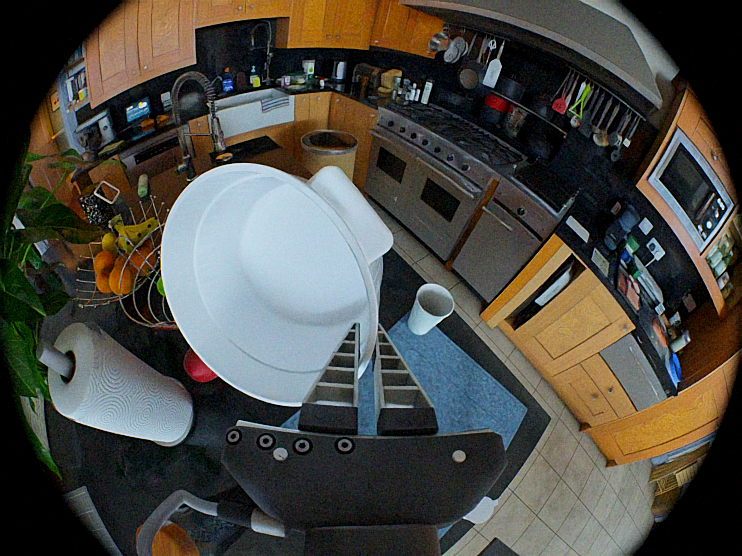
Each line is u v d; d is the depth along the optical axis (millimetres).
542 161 1387
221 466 330
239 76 1598
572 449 1176
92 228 203
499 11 628
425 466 79
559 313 1184
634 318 766
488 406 478
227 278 240
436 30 1315
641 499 708
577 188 1265
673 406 550
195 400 390
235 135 1631
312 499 64
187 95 1424
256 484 65
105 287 389
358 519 59
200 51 1164
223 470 326
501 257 1446
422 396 119
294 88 1696
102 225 581
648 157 662
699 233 442
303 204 228
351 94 1710
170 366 413
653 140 623
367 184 2132
